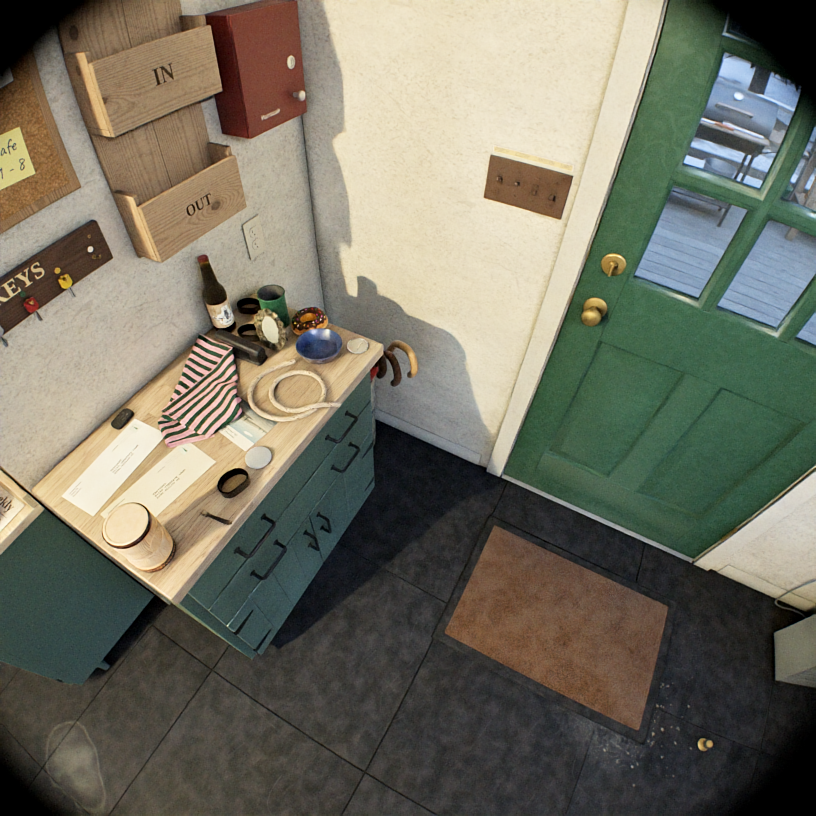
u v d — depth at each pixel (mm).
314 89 1162
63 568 1151
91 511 922
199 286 1183
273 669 1508
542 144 1002
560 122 949
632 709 1433
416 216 1305
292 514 1217
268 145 1181
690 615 1632
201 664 1506
